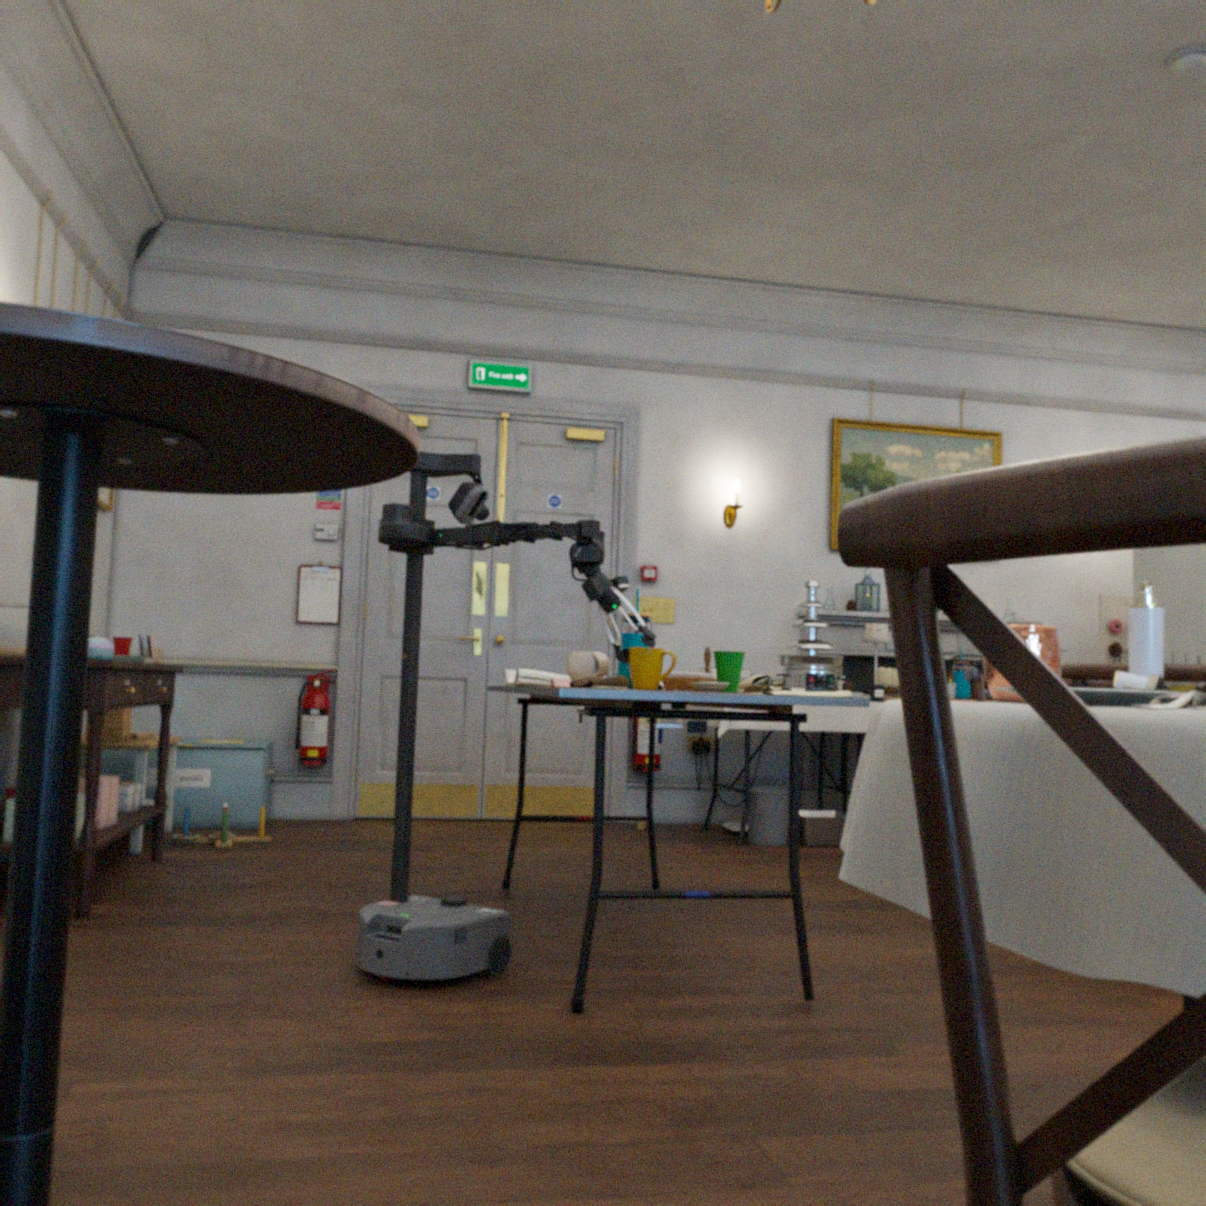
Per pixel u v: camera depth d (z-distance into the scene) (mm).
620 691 2551
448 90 4546
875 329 6831
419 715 6186
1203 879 564
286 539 6102
